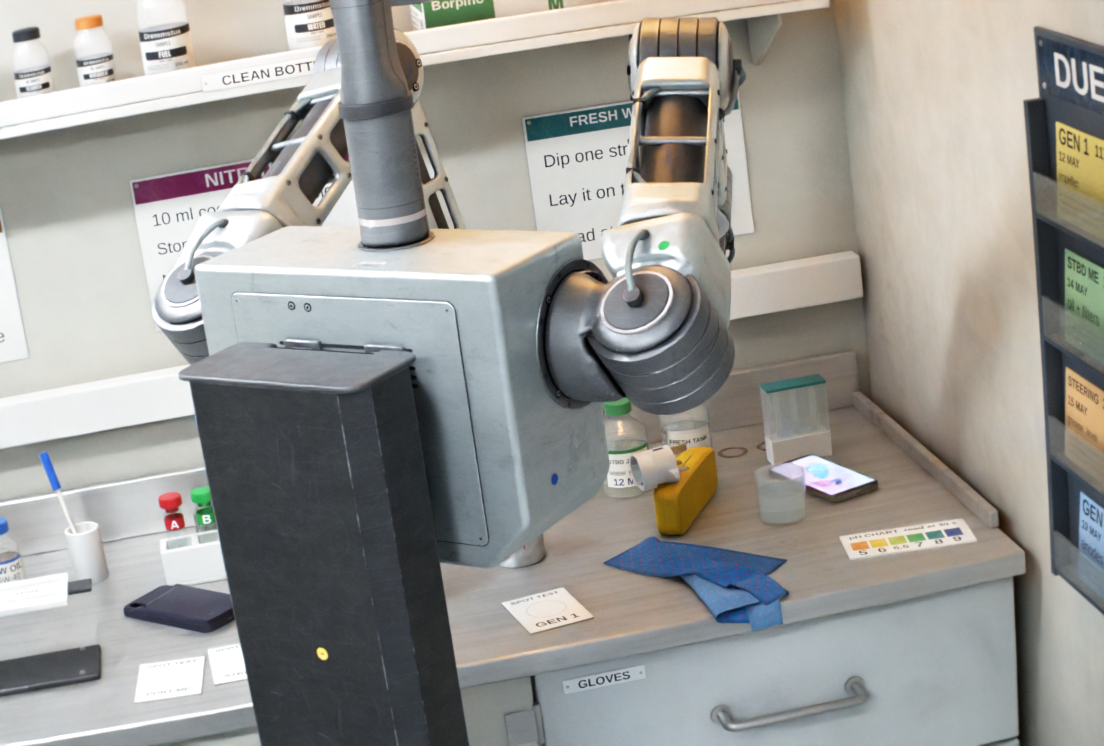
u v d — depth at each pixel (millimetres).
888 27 2585
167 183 2685
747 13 2590
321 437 1738
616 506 2692
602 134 2774
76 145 2652
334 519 1761
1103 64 1962
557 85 2747
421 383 1814
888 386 2867
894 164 2668
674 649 2367
